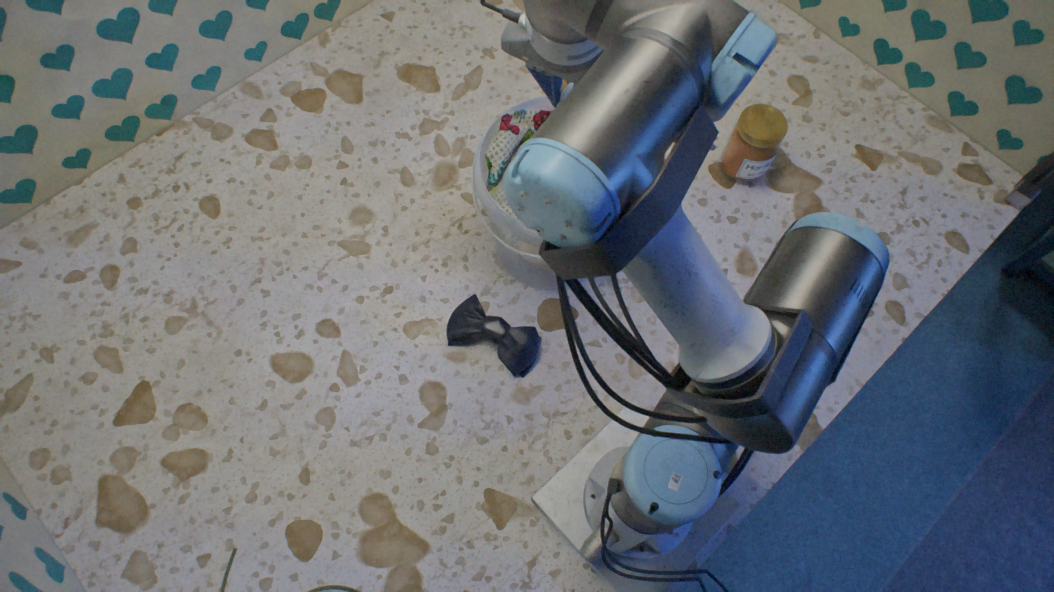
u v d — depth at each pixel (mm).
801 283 482
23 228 980
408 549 824
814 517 1599
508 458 871
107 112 967
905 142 1088
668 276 403
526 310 953
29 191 968
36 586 713
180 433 871
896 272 994
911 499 1623
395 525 835
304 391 898
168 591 798
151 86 988
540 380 913
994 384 1744
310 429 878
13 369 897
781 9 1194
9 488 813
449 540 830
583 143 351
